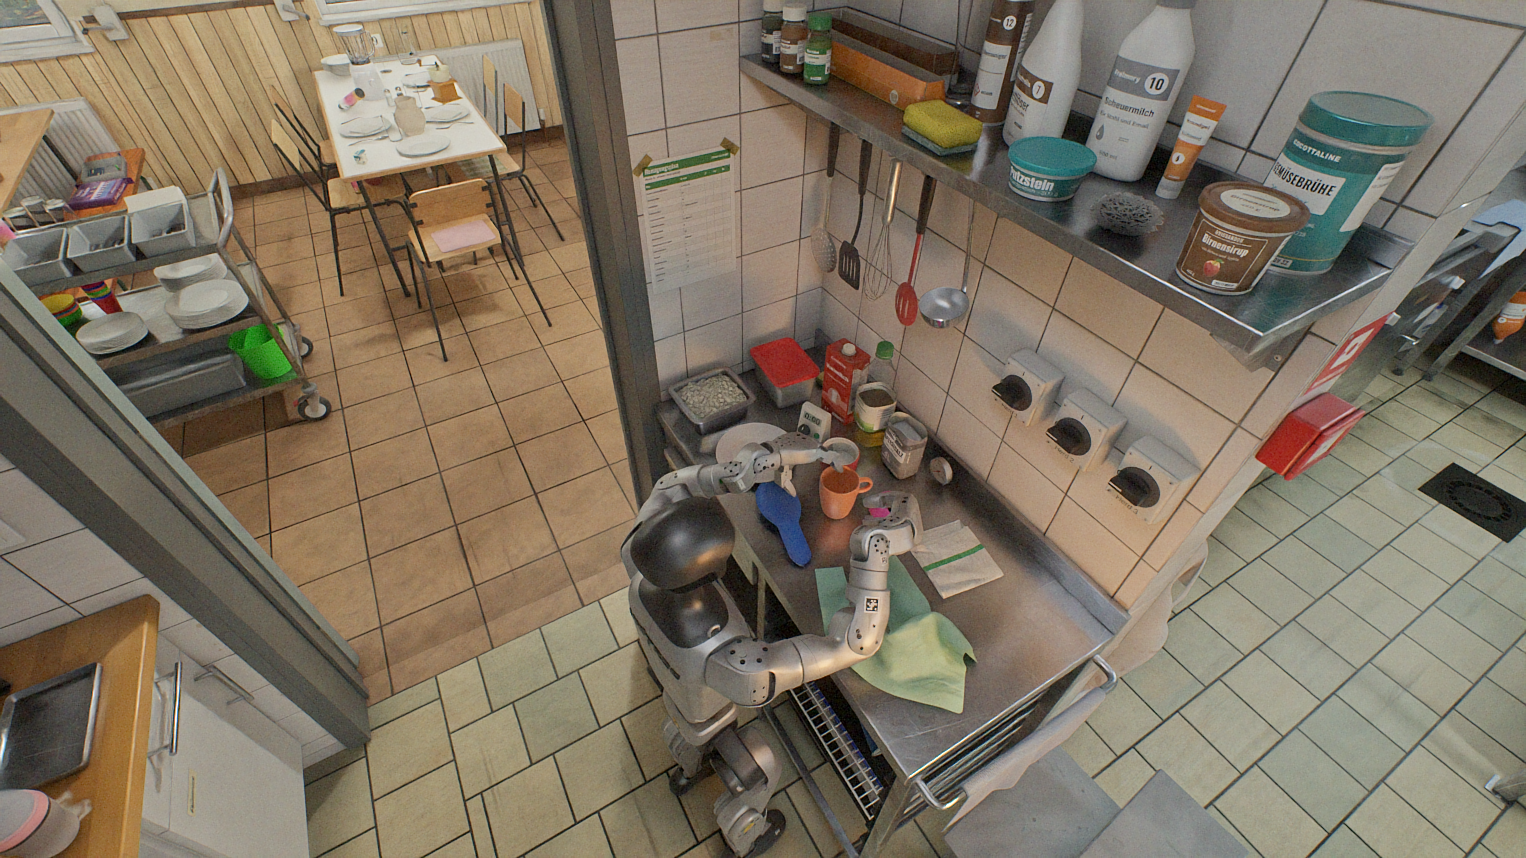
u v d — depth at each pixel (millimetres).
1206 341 893
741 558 1468
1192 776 1859
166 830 1159
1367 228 692
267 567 1690
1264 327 612
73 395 1141
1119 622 1187
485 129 3411
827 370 1560
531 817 1782
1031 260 1102
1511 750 1910
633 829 1762
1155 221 729
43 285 2135
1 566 1129
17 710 1127
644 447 1769
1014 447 1295
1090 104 920
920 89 976
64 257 2176
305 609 1834
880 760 1404
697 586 953
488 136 3343
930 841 1744
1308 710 1992
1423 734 1942
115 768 1062
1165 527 1054
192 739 1322
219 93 4073
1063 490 1220
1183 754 1901
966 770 1562
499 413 2932
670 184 1321
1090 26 882
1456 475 2676
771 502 1423
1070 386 1122
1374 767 1876
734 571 1802
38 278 2129
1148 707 1998
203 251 2321
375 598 2265
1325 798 1819
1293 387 819
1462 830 1763
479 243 3123
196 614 1370
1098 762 1885
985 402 1324
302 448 2777
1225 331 633
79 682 1162
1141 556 1118
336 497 2585
